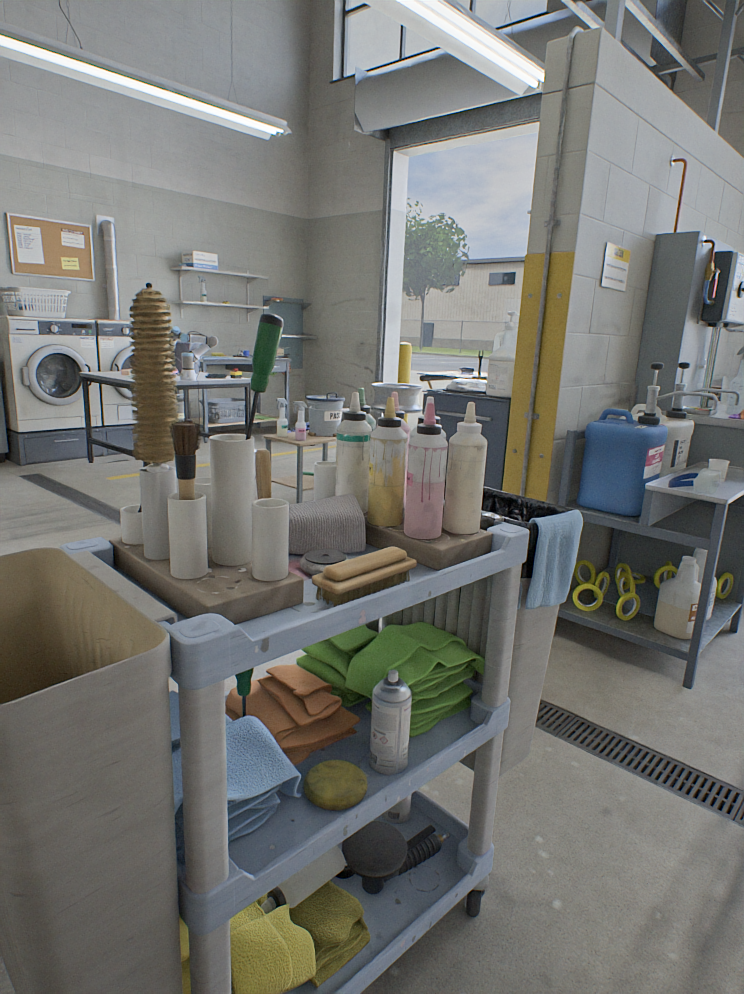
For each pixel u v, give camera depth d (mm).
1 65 5066
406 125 6400
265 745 912
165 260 6410
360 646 1237
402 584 894
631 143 2398
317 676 1237
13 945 703
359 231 7102
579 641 2571
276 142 7089
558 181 2246
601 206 2321
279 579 839
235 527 869
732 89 4536
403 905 1179
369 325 7227
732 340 4004
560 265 2285
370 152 6818
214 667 686
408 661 1137
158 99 4998
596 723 2024
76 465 5278
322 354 7824
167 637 662
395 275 7012
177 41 6055
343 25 6941
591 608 2531
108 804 647
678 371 2787
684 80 4728
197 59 6234
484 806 1221
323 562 952
